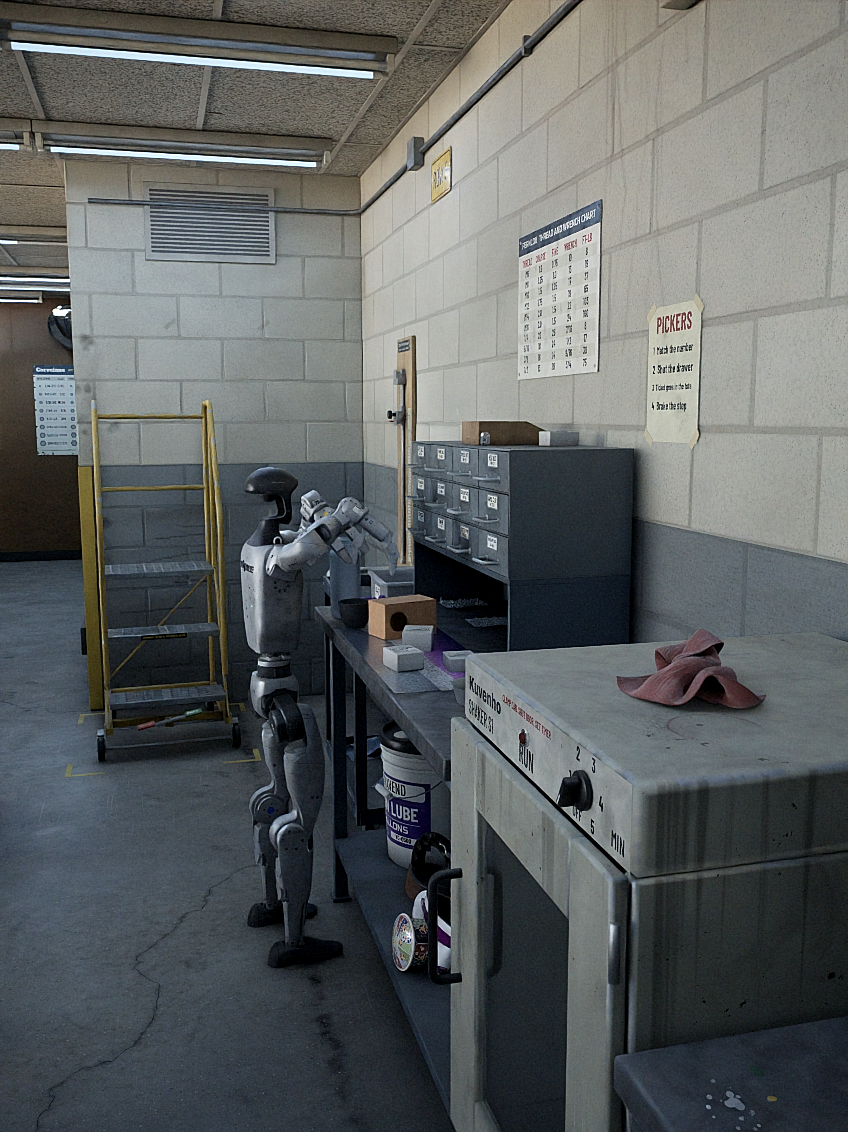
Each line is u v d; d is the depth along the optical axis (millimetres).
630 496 2266
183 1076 2270
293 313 5080
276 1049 2366
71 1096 2204
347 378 5191
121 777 4156
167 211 4854
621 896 963
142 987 2625
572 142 2553
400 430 4368
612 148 2342
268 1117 2136
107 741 4618
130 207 4824
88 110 3968
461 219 3476
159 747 4532
